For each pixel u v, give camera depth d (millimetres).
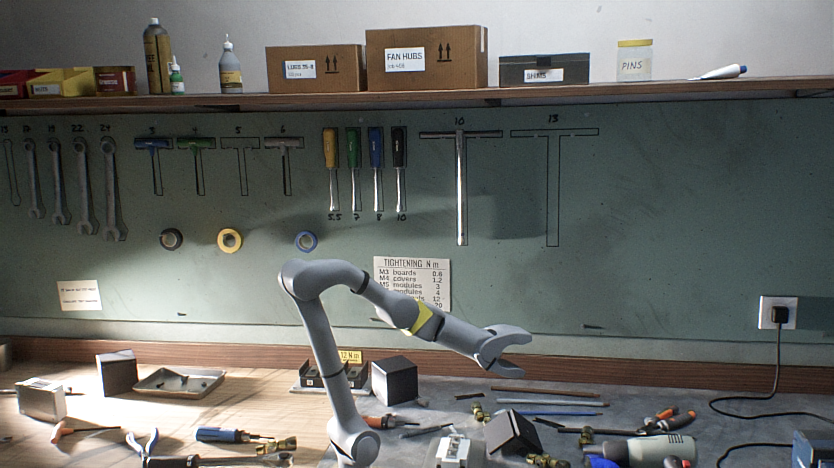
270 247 2052
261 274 2075
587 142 1833
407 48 1687
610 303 1911
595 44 1799
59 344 2234
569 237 1893
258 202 2029
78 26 2033
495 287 1958
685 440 1513
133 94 1911
